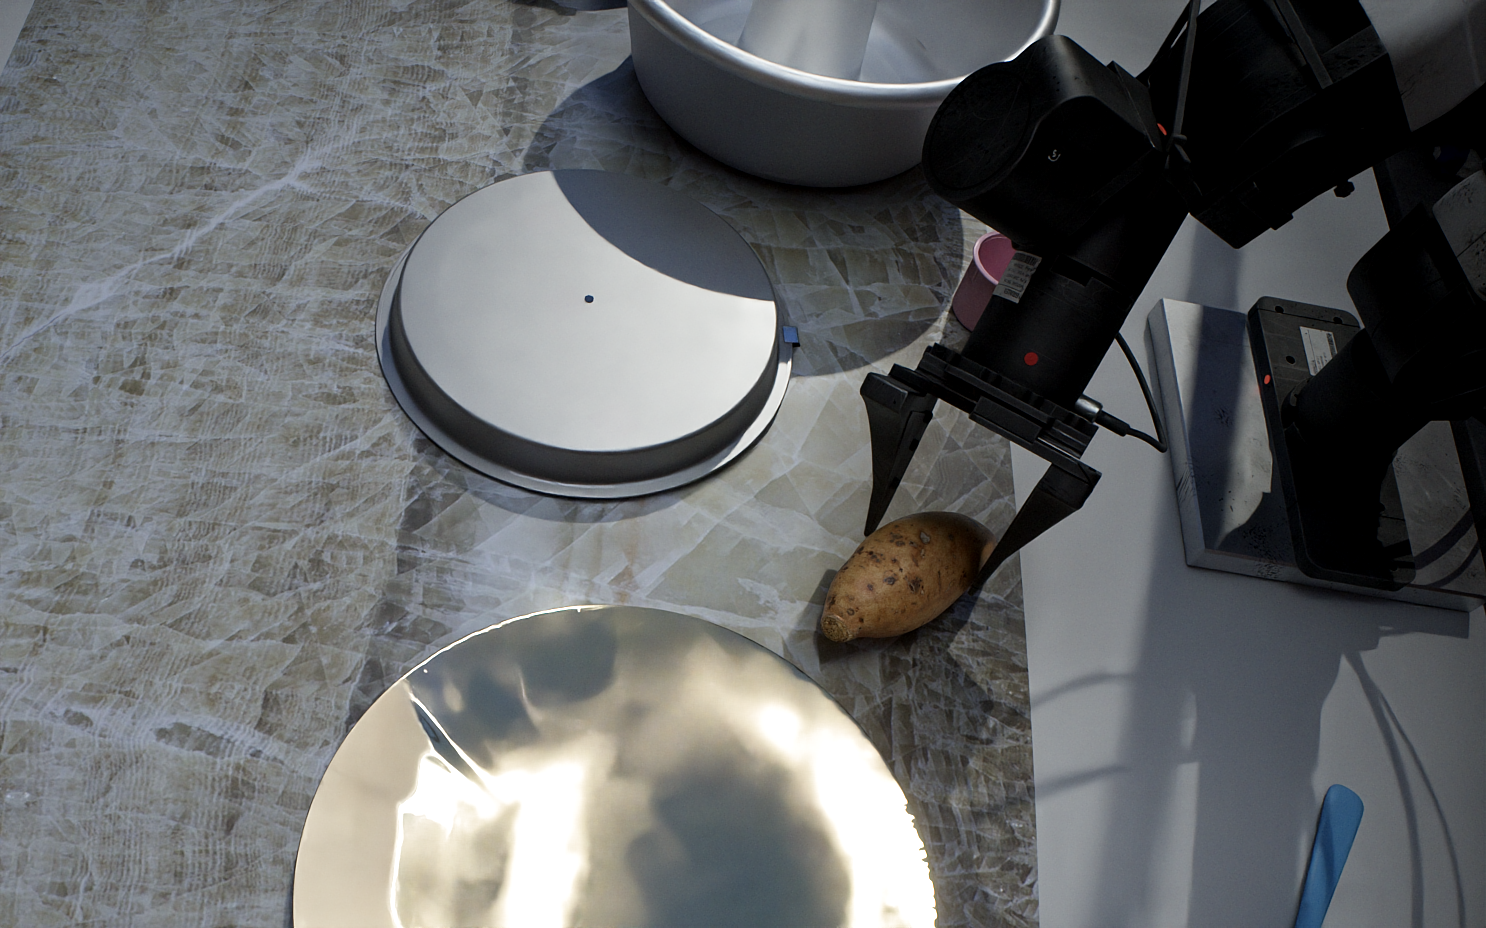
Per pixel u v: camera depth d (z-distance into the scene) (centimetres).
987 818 58.6
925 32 75.8
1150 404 51.0
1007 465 65.9
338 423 66.0
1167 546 64.4
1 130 74.0
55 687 60.4
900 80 76.6
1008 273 50.0
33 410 66.2
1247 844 58.4
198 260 70.0
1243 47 40.9
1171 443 66.4
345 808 57.3
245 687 60.5
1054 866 57.9
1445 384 54.1
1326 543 61.5
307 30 77.4
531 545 63.5
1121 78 43.2
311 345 67.8
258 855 57.6
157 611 61.9
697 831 58.1
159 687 60.5
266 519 63.8
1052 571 63.7
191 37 77.2
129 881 57.0
